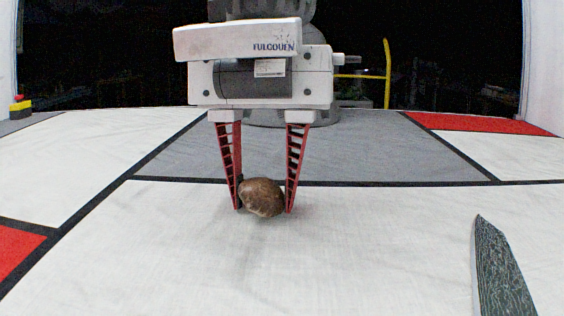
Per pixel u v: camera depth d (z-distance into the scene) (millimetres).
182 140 591
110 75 8160
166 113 847
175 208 336
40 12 10988
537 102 827
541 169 458
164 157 496
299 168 318
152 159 486
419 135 655
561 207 319
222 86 276
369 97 4294
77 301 183
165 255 254
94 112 898
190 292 213
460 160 502
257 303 207
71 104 6935
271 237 290
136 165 458
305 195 376
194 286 220
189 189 384
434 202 355
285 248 273
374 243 280
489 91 3148
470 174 440
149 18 9036
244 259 256
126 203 339
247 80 271
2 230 247
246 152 527
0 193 328
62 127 711
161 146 553
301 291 220
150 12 7144
